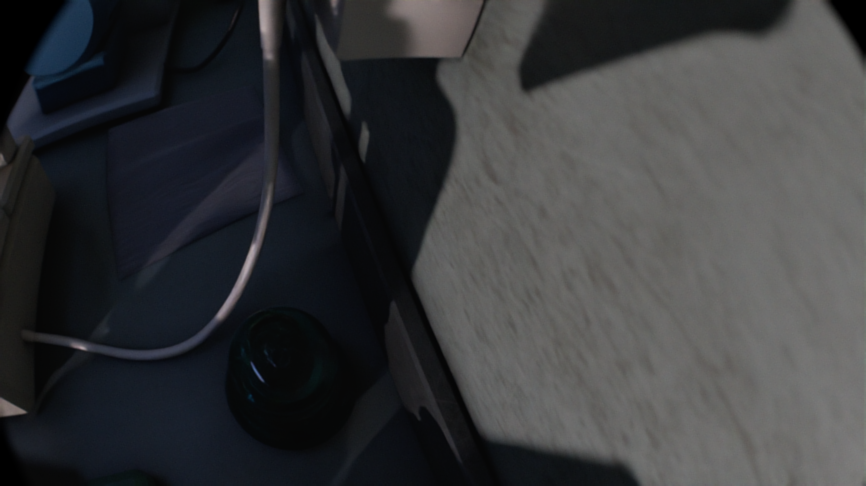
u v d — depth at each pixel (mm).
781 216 57
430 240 200
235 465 209
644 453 100
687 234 78
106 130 303
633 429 103
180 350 226
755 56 51
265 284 275
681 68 67
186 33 411
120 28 289
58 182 259
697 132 69
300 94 370
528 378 148
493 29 117
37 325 199
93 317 221
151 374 219
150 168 282
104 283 236
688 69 66
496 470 192
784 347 60
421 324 224
